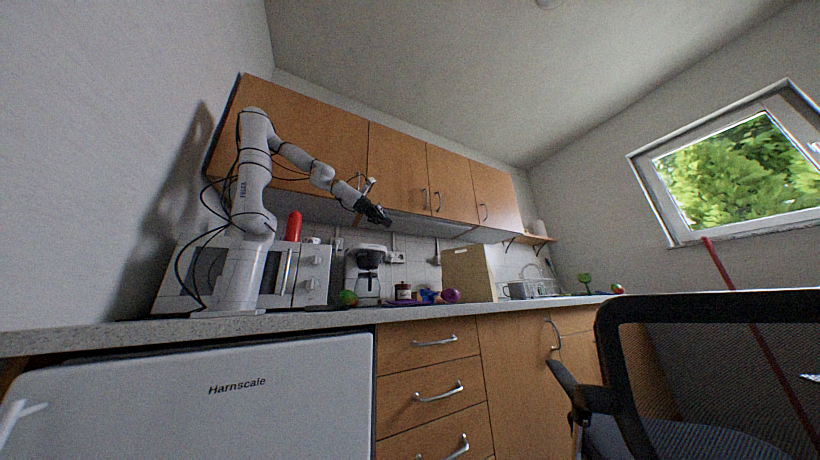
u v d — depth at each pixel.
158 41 0.488
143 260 0.519
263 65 1.147
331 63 1.337
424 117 1.760
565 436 0.755
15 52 0.278
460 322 0.701
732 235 1.285
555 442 0.724
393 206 1.029
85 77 0.357
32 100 0.299
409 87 1.508
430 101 1.621
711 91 1.361
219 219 0.868
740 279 1.195
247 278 0.530
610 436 0.557
